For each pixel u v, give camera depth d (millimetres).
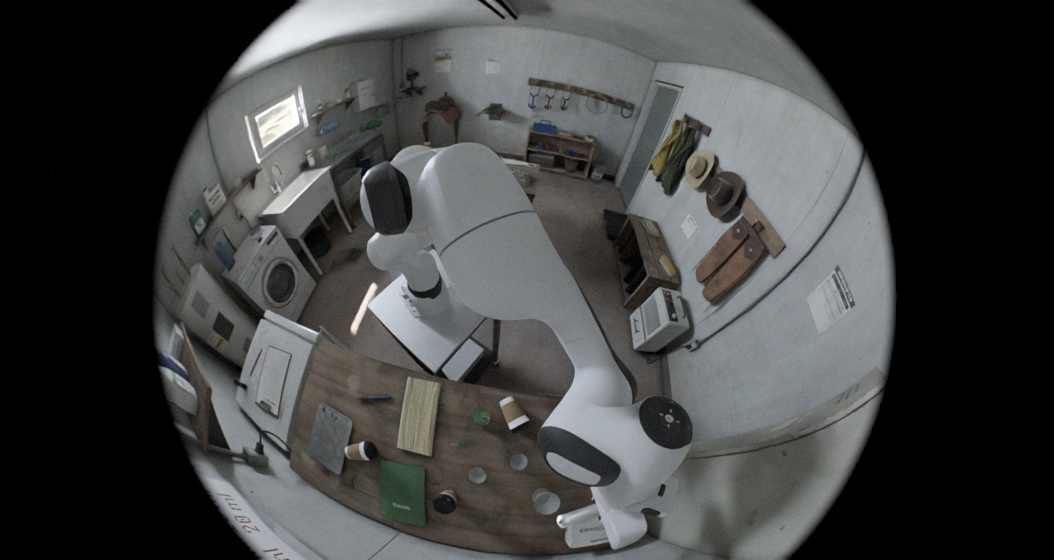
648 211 2395
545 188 3093
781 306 688
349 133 1972
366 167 2254
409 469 506
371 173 210
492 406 675
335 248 2041
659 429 166
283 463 353
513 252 183
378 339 1599
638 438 170
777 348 675
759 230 817
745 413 776
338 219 2311
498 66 2190
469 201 177
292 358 639
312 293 1693
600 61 1939
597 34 1399
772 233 742
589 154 3228
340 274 1868
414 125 3011
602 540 391
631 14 572
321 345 666
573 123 2897
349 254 2017
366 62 1443
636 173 2851
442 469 537
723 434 880
